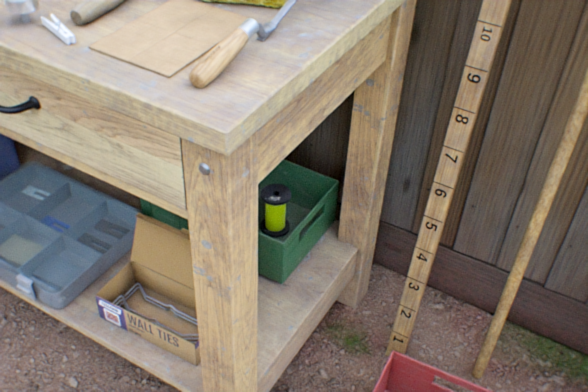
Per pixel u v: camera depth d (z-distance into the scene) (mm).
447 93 1381
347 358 1560
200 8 923
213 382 1151
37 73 835
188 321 1361
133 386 1486
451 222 1574
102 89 785
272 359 1300
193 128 739
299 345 1412
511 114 1334
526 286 1560
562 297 1523
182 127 748
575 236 1415
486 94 1341
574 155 1315
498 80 1311
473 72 1166
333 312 1661
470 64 1163
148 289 1421
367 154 1361
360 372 1531
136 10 920
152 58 817
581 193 1356
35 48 833
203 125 728
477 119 1383
